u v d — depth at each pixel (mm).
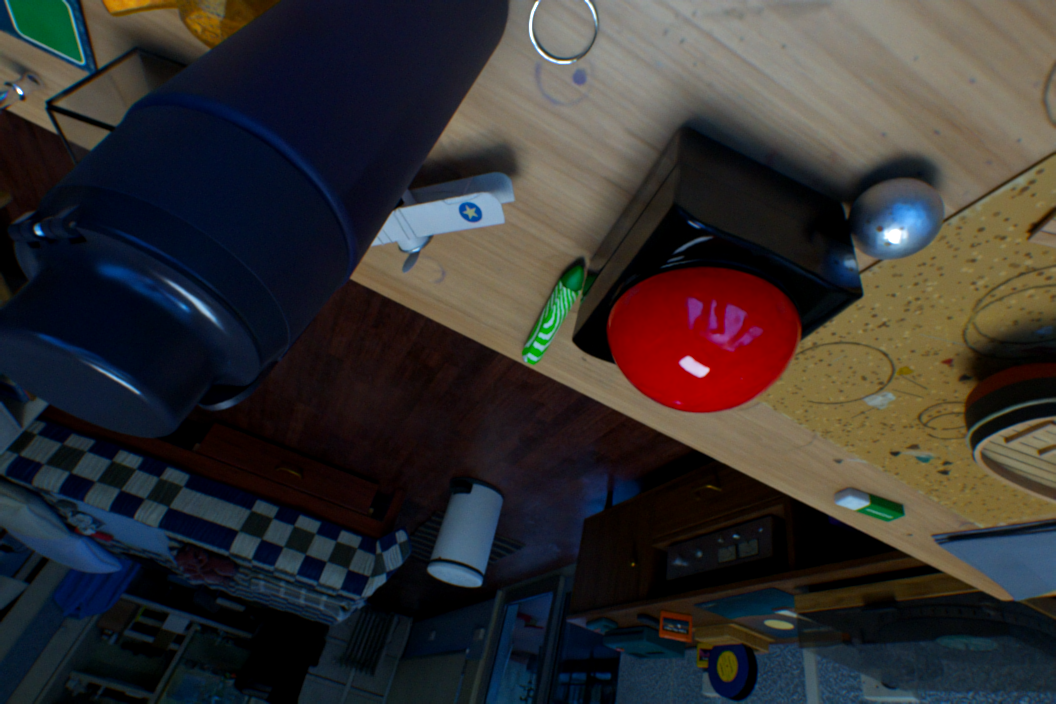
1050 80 240
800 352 402
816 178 299
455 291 441
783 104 273
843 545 1384
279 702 4440
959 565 608
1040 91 244
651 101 287
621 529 2028
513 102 305
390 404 2180
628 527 1991
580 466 2222
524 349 463
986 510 506
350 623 5532
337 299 1713
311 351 1998
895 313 354
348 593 2554
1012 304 329
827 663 1574
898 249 274
